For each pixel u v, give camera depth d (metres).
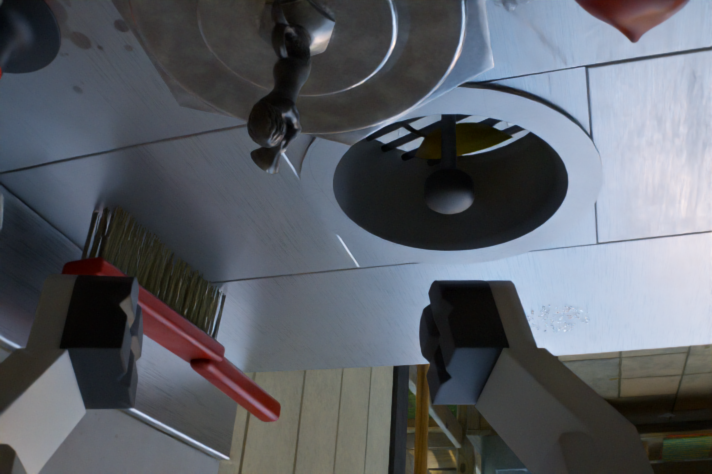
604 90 0.338
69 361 0.100
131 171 0.430
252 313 0.610
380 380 1.301
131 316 0.111
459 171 0.411
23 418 0.093
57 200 0.467
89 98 0.371
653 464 3.674
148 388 0.587
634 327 0.581
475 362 0.112
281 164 0.413
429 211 0.500
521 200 0.472
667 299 0.531
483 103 0.350
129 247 0.473
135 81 0.357
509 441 0.117
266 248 0.505
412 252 0.489
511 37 0.313
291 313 0.603
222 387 0.577
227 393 0.588
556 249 0.476
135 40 0.331
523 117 0.357
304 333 0.641
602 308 0.553
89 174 0.436
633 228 0.446
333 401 1.053
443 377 0.117
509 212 0.477
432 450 4.149
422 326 0.129
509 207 0.479
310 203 0.444
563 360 3.033
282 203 0.451
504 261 0.496
